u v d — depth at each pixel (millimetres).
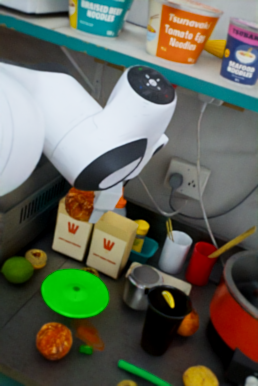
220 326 983
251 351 930
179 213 1285
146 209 1321
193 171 1218
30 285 1090
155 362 977
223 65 839
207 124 1191
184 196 1294
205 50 989
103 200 732
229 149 1195
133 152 567
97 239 1151
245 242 1280
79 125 545
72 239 1183
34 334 965
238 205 1227
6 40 1312
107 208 757
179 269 1257
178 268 1252
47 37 877
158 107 555
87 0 864
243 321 925
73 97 560
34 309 1027
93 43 848
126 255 1159
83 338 987
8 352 911
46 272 1143
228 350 984
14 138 327
